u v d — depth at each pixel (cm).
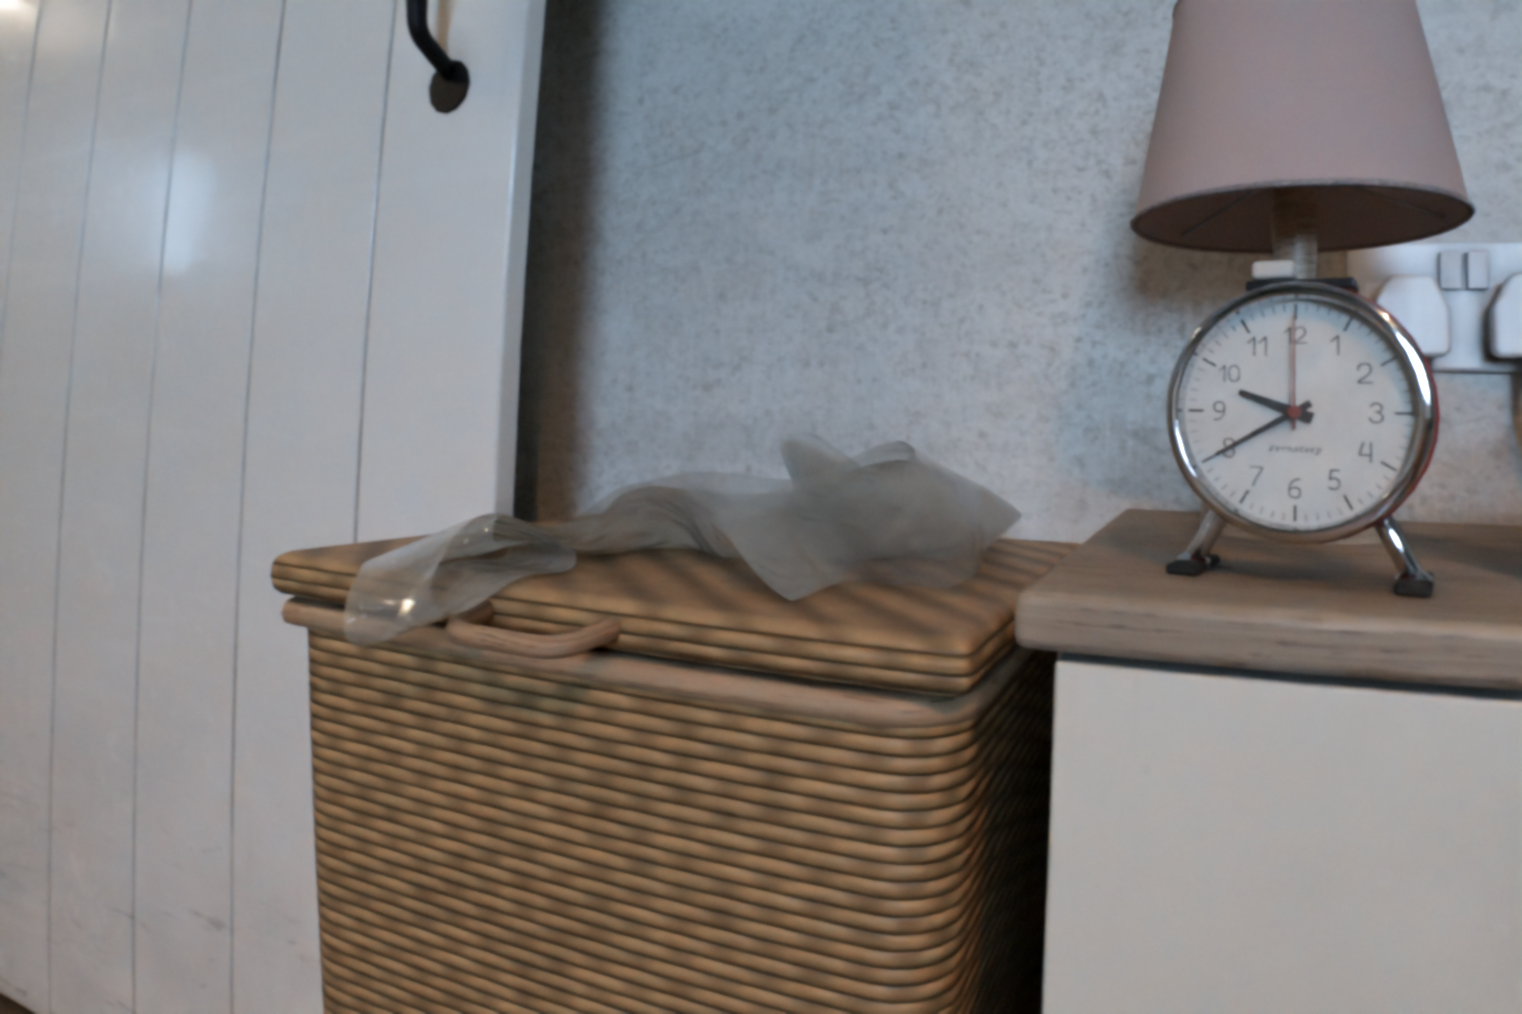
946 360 72.1
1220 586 32.5
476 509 66.3
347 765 45.2
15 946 84.3
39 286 89.0
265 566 73.9
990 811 40.3
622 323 82.6
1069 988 29.9
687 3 82.8
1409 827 26.8
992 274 71.3
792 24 78.9
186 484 78.2
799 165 77.7
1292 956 27.6
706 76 81.5
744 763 37.5
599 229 84.2
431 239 69.7
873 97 75.8
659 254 81.8
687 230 81.0
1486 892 25.9
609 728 39.8
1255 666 28.4
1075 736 30.5
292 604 46.7
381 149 72.7
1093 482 67.7
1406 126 43.8
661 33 83.5
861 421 74.2
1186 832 29.0
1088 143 69.5
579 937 40.0
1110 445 67.4
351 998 44.9
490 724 42.0
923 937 35.3
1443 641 26.6
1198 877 28.8
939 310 72.6
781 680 37.1
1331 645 27.6
